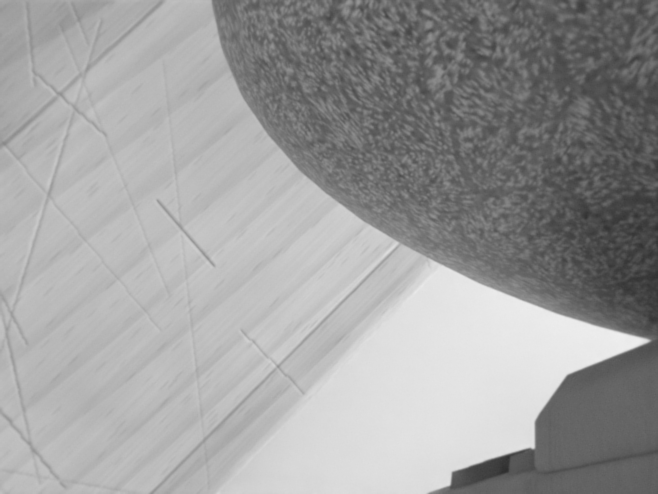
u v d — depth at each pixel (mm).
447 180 60
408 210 64
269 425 155
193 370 149
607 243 58
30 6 131
